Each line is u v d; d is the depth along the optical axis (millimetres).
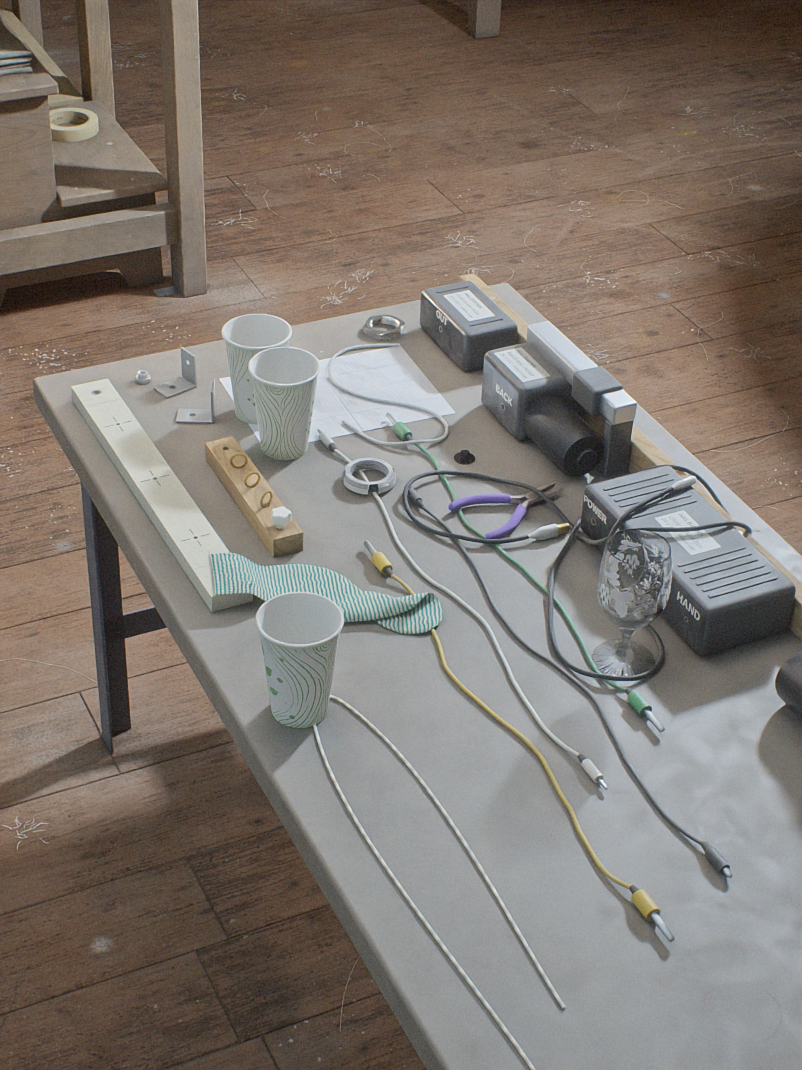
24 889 2256
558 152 4111
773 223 3851
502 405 2096
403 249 3697
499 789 1626
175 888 2266
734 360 3377
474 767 1648
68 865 2291
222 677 1738
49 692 2556
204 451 2054
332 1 4854
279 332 2090
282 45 4584
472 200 3892
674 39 4712
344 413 2128
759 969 1467
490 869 1546
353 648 1780
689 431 3170
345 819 1589
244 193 3883
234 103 4275
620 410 1985
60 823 2350
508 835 1580
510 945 1479
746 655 1791
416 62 4522
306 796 1610
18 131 3247
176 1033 2085
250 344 2105
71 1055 2055
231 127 4161
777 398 3271
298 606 1677
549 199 3910
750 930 1501
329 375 2190
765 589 1781
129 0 4808
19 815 2359
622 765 1657
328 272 3605
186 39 3205
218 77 4401
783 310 3541
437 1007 1425
